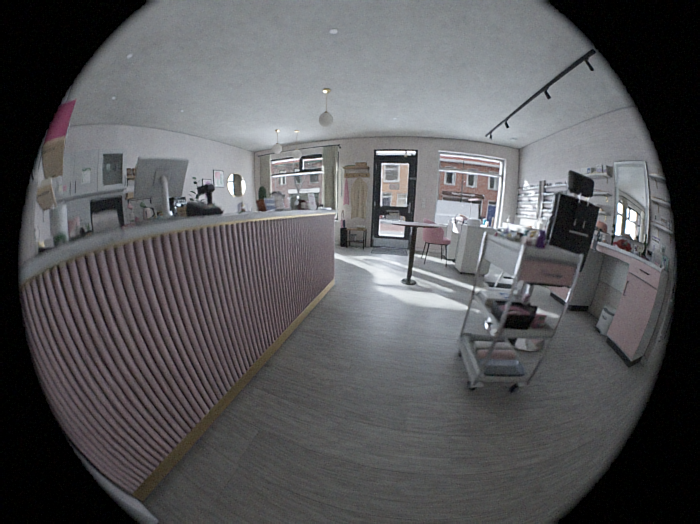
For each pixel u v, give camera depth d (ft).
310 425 2.335
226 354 2.450
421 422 2.346
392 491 1.422
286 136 12.244
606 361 2.057
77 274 0.652
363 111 8.758
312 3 2.207
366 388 3.033
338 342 4.237
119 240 1.015
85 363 0.610
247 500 1.152
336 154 13.022
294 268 4.321
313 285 5.514
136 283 1.246
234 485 1.293
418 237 13.773
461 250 8.983
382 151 12.699
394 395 2.873
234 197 14.093
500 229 4.101
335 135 12.431
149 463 0.857
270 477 1.522
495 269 9.912
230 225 2.420
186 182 9.740
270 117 9.017
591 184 1.808
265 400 2.669
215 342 2.258
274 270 3.592
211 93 5.544
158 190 2.124
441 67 4.512
